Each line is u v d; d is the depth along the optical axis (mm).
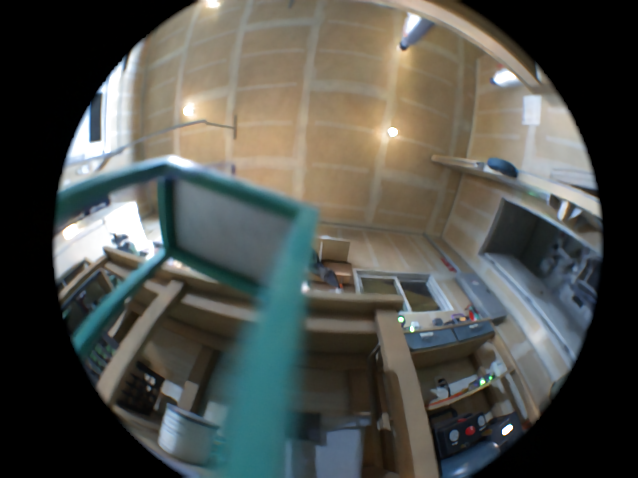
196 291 586
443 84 1513
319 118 1967
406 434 215
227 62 1375
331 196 2553
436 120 1850
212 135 1995
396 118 1913
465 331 739
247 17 922
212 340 759
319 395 701
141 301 753
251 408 58
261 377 77
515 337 887
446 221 2701
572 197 319
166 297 473
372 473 227
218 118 1864
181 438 145
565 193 373
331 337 728
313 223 294
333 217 2729
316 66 1550
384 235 2643
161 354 632
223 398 569
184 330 748
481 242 1835
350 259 1944
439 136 1974
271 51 1371
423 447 172
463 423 285
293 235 233
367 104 1839
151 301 721
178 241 414
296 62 1505
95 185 99
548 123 505
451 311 1293
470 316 1156
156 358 591
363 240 2404
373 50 1368
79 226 482
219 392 591
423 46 1202
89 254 558
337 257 1845
